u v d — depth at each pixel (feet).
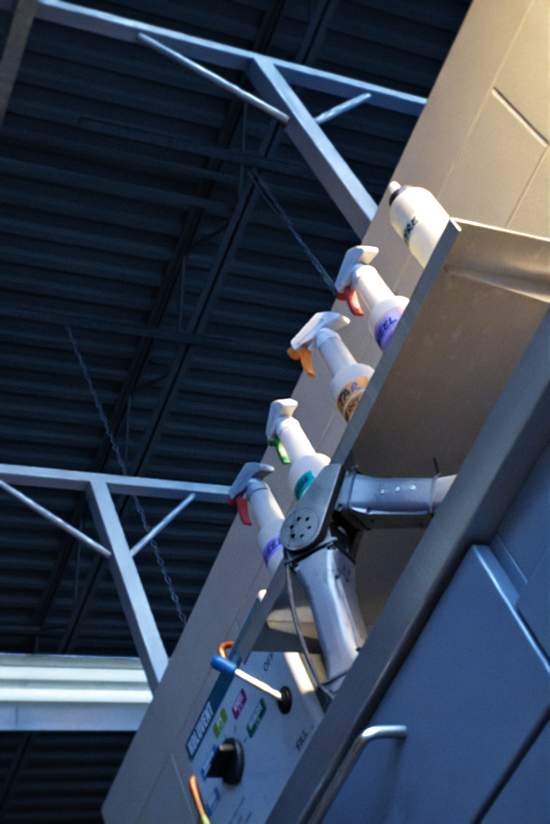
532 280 5.697
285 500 9.123
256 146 22.799
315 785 4.273
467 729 3.718
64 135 21.549
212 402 25.823
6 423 24.553
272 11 21.274
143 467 24.070
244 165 22.944
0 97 10.257
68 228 22.573
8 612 27.380
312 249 24.406
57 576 26.867
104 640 28.654
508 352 5.902
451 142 7.885
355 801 4.153
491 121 7.571
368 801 4.092
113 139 21.868
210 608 9.913
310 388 8.995
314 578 5.510
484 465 3.701
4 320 23.239
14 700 15.272
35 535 26.383
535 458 3.691
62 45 20.580
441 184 7.928
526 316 5.809
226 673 6.888
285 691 6.862
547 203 7.068
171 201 22.755
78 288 23.272
